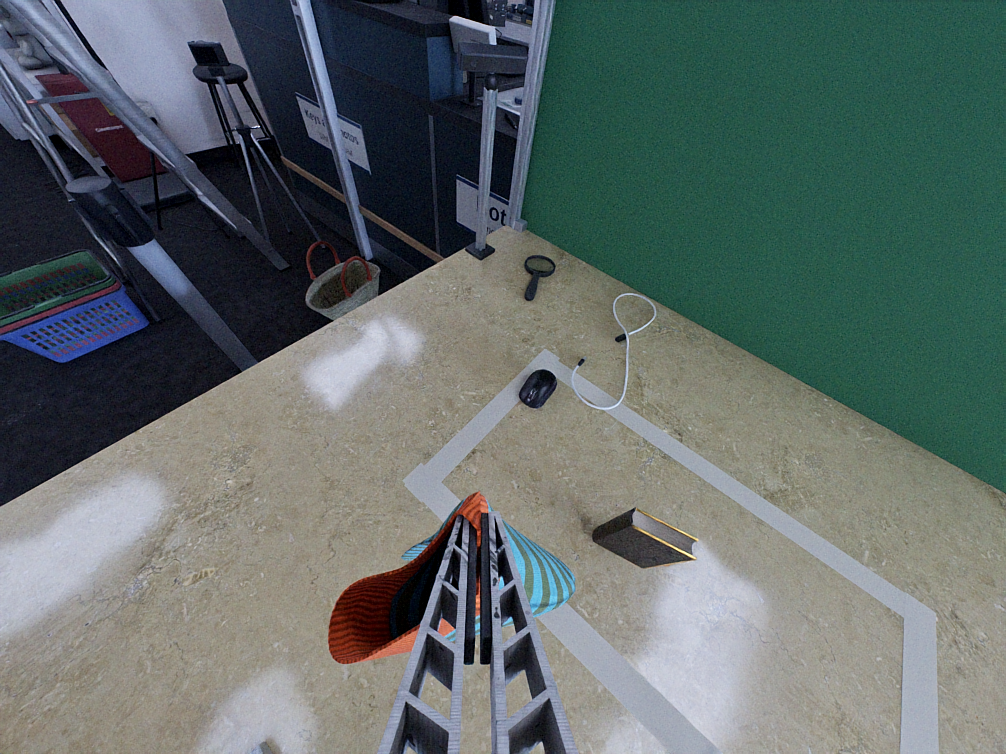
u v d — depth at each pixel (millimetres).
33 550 416
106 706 346
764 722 391
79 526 436
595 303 812
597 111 679
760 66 503
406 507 491
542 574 121
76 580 404
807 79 481
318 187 1983
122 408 1343
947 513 576
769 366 745
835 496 573
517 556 110
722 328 773
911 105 438
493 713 51
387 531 470
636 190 719
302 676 374
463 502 114
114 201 606
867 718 403
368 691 373
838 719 400
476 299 777
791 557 506
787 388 711
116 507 453
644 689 398
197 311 821
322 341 657
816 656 435
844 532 537
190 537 442
